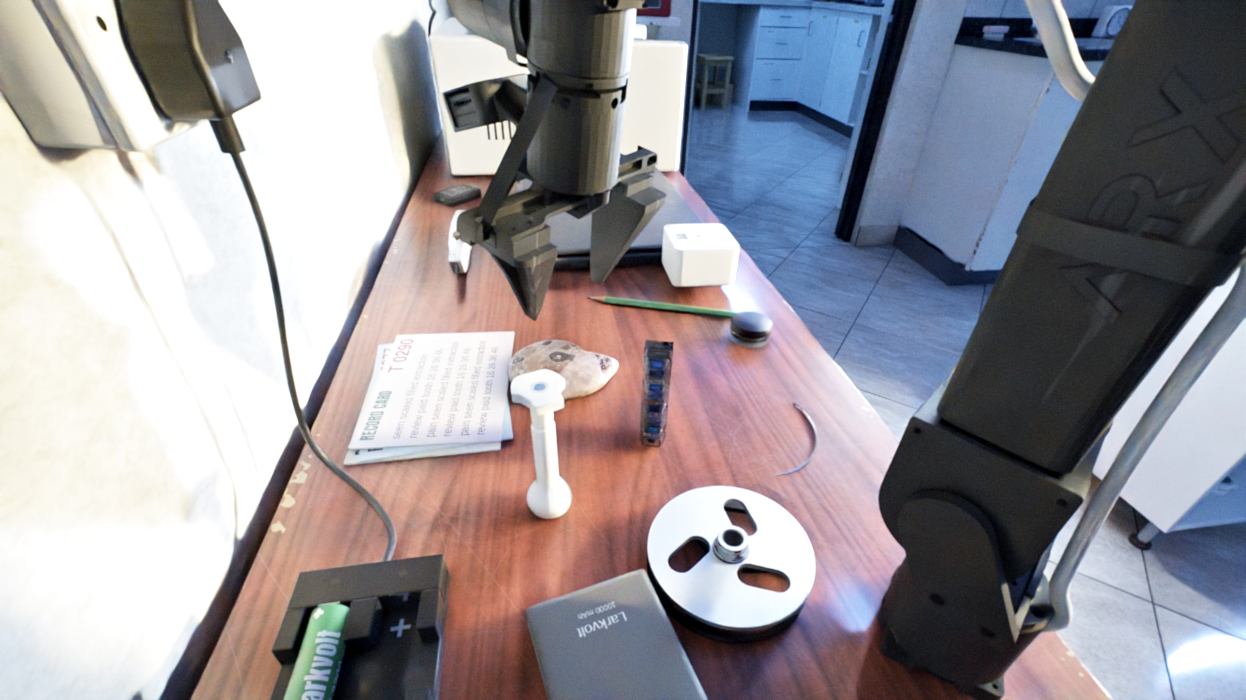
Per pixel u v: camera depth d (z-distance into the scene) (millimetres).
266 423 370
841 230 2696
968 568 217
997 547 210
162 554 266
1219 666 1056
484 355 481
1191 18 133
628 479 377
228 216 346
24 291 209
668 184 822
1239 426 1053
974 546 211
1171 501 1171
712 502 342
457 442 392
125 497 246
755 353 510
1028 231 171
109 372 243
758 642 287
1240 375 1045
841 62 4460
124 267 257
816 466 394
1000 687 264
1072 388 180
